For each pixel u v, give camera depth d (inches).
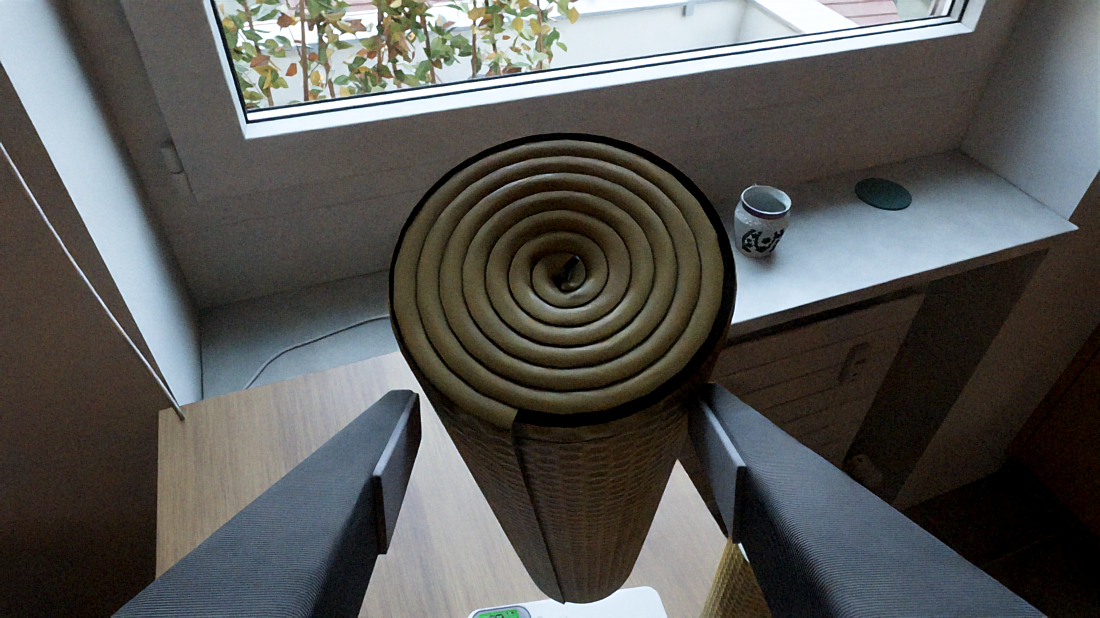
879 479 67.15
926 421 64.75
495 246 4.96
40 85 22.39
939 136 52.99
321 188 36.64
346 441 3.97
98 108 28.50
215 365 35.62
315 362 36.03
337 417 28.01
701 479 60.01
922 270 43.53
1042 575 69.44
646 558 24.16
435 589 23.08
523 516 6.67
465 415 4.38
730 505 3.85
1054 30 46.21
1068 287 55.07
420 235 4.98
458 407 4.58
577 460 4.85
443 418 4.98
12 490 29.19
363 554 3.41
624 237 4.98
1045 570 69.84
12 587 32.69
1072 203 47.71
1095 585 68.89
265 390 28.87
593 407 4.37
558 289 4.92
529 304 4.76
